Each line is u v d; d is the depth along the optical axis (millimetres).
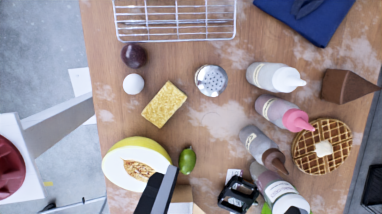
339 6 431
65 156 1417
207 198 557
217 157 523
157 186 93
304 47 466
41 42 1200
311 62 478
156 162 416
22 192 493
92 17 402
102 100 451
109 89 446
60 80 1271
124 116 466
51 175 1446
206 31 408
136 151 392
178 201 473
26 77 1245
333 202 610
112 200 526
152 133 486
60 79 1270
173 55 440
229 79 468
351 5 435
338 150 537
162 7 411
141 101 461
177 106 442
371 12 459
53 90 1284
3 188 472
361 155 1691
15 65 1220
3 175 447
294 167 558
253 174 503
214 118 492
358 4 451
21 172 468
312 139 522
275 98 429
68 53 1232
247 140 455
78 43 1223
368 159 1711
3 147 443
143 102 462
